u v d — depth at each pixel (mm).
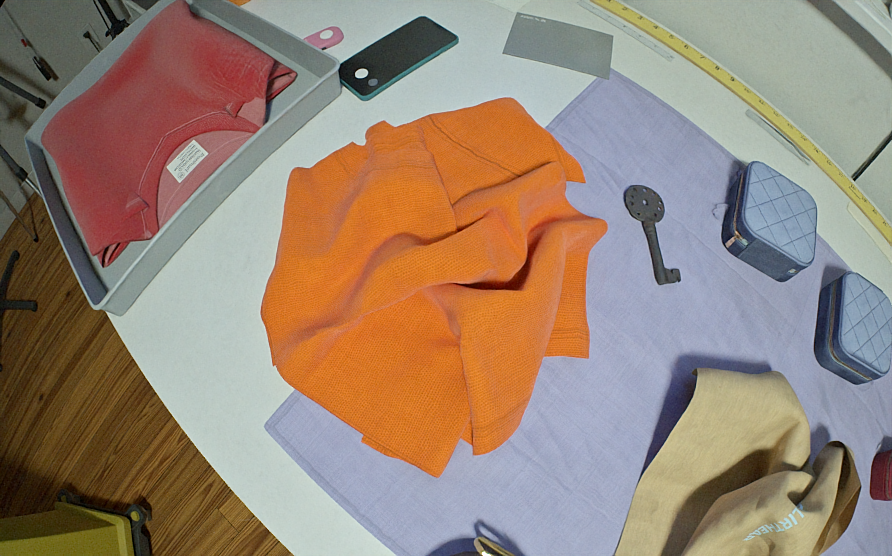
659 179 471
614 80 518
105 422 1110
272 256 446
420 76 519
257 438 389
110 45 522
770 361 406
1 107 1026
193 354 414
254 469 380
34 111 1197
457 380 391
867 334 358
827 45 395
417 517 368
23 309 1195
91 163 439
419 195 436
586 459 382
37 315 1219
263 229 456
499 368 370
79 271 397
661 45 546
